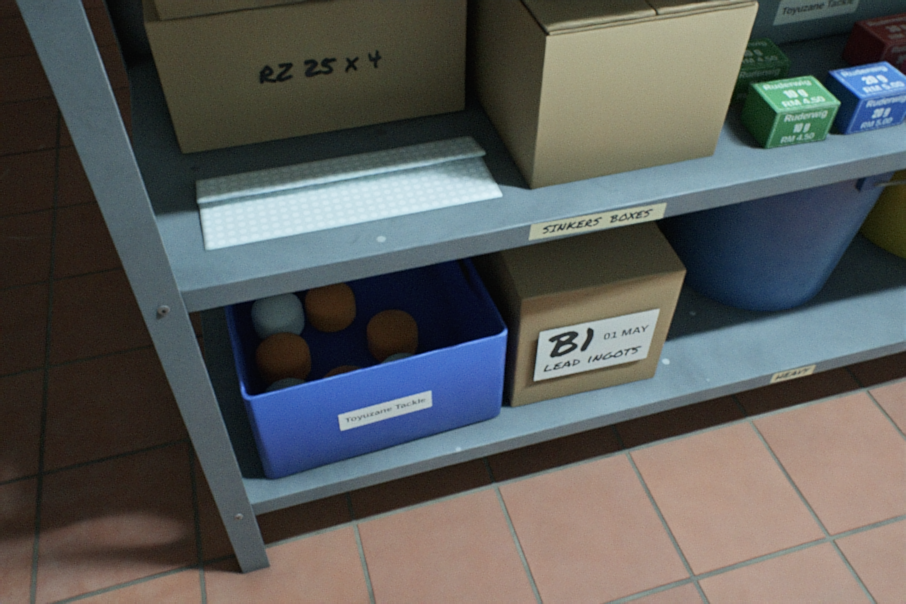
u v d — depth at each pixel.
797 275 1.110
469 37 0.886
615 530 1.091
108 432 1.191
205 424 0.817
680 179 0.807
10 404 1.225
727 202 0.820
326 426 0.924
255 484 0.962
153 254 0.653
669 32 0.711
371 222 0.757
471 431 1.017
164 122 0.865
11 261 1.438
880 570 1.058
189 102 0.787
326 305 1.082
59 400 1.230
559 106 0.732
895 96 0.841
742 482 1.145
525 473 1.150
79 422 1.203
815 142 0.852
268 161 0.820
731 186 0.805
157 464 1.155
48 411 1.216
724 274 1.135
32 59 1.907
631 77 0.733
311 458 0.958
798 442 1.193
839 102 0.823
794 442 1.192
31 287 1.394
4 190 1.574
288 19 0.759
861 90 0.838
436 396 0.954
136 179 0.602
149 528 1.086
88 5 2.092
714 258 1.128
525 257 0.946
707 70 0.754
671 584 1.042
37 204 1.546
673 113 0.778
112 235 0.629
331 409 0.906
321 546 1.070
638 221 0.800
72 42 0.521
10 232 1.491
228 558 1.059
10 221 1.512
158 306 0.692
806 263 1.092
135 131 0.852
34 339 1.314
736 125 0.873
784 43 0.990
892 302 1.182
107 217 0.617
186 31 0.739
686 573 1.051
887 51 0.911
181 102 0.785
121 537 1.077
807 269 1.103
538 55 0.702
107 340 1.314
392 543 1.074
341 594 1.026
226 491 0.907
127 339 1.316
